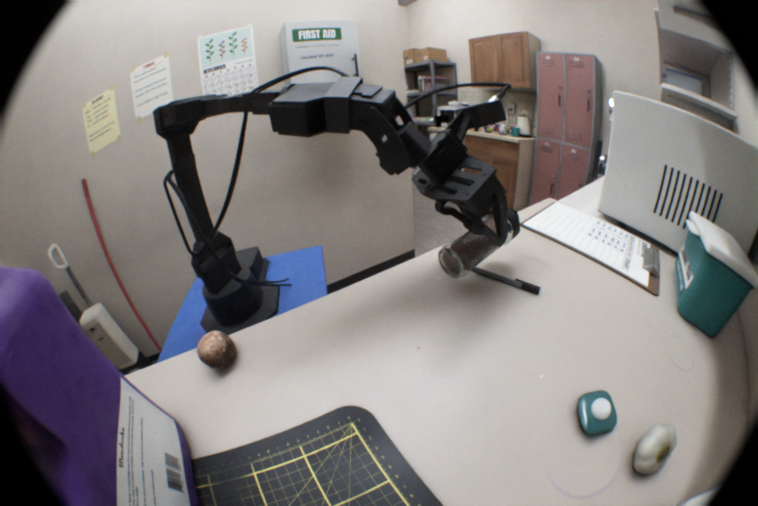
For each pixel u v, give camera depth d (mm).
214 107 226
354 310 299
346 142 1281
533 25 1404
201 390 196
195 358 233
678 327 166
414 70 3067
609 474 85
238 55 755
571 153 1623
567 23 1108
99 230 650
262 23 718
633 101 269
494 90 2259
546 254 357
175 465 98
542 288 293
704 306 133
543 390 177
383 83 1206
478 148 2245
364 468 141
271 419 179
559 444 129
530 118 2063
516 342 231
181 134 280
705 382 83
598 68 1077
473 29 1987
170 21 449
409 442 161
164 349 384
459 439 157
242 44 733
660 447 61
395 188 1593
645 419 106
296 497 117
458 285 320
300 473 135
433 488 125
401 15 2584
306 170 1240
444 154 237
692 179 206
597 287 274
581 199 591
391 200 1619
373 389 208
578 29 1063
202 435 152
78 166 475
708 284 125
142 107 604
